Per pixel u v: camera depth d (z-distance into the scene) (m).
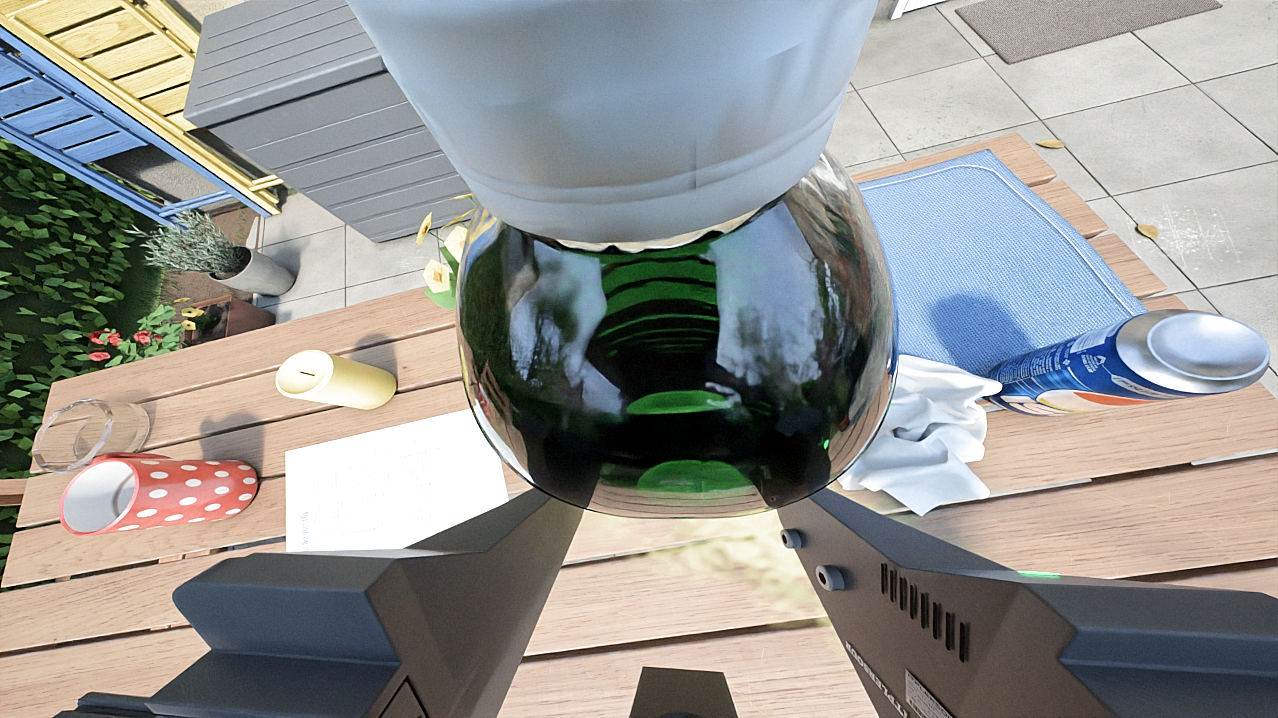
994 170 0.370
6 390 1.237
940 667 0.054
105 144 1.356
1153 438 0.284
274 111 0.969
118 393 0.492
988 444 0.302
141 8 1.042
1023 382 0.266
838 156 1.264
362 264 1.502
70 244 1.484
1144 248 1.010
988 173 0.370
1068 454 0.291
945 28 1.348
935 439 0.281
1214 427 0.280
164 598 0.390
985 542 0.283
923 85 1.290
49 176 1.437
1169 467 0.294
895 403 0.293
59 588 0.416
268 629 0.051
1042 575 0.052
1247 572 0.254
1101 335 0.218
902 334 0.339
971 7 1.347
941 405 0.287
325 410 0.442
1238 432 0.276
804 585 0.295
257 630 0.051
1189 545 0.262
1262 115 1.061
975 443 0.280
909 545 0.067
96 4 1.020
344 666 0.051
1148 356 0.198
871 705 0.267
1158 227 1.020
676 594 0.309
